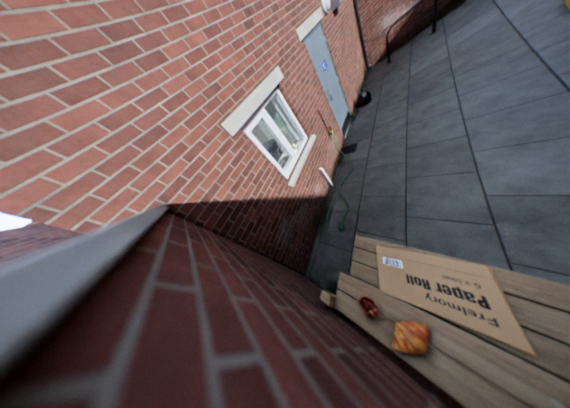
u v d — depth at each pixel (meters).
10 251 1.785
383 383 0.268
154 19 0.870
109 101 0.724
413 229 1.328
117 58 0.755
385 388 0.256
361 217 1.716
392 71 3.363
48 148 0.610
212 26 1.107
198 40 1.030
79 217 0.647
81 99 0.671
